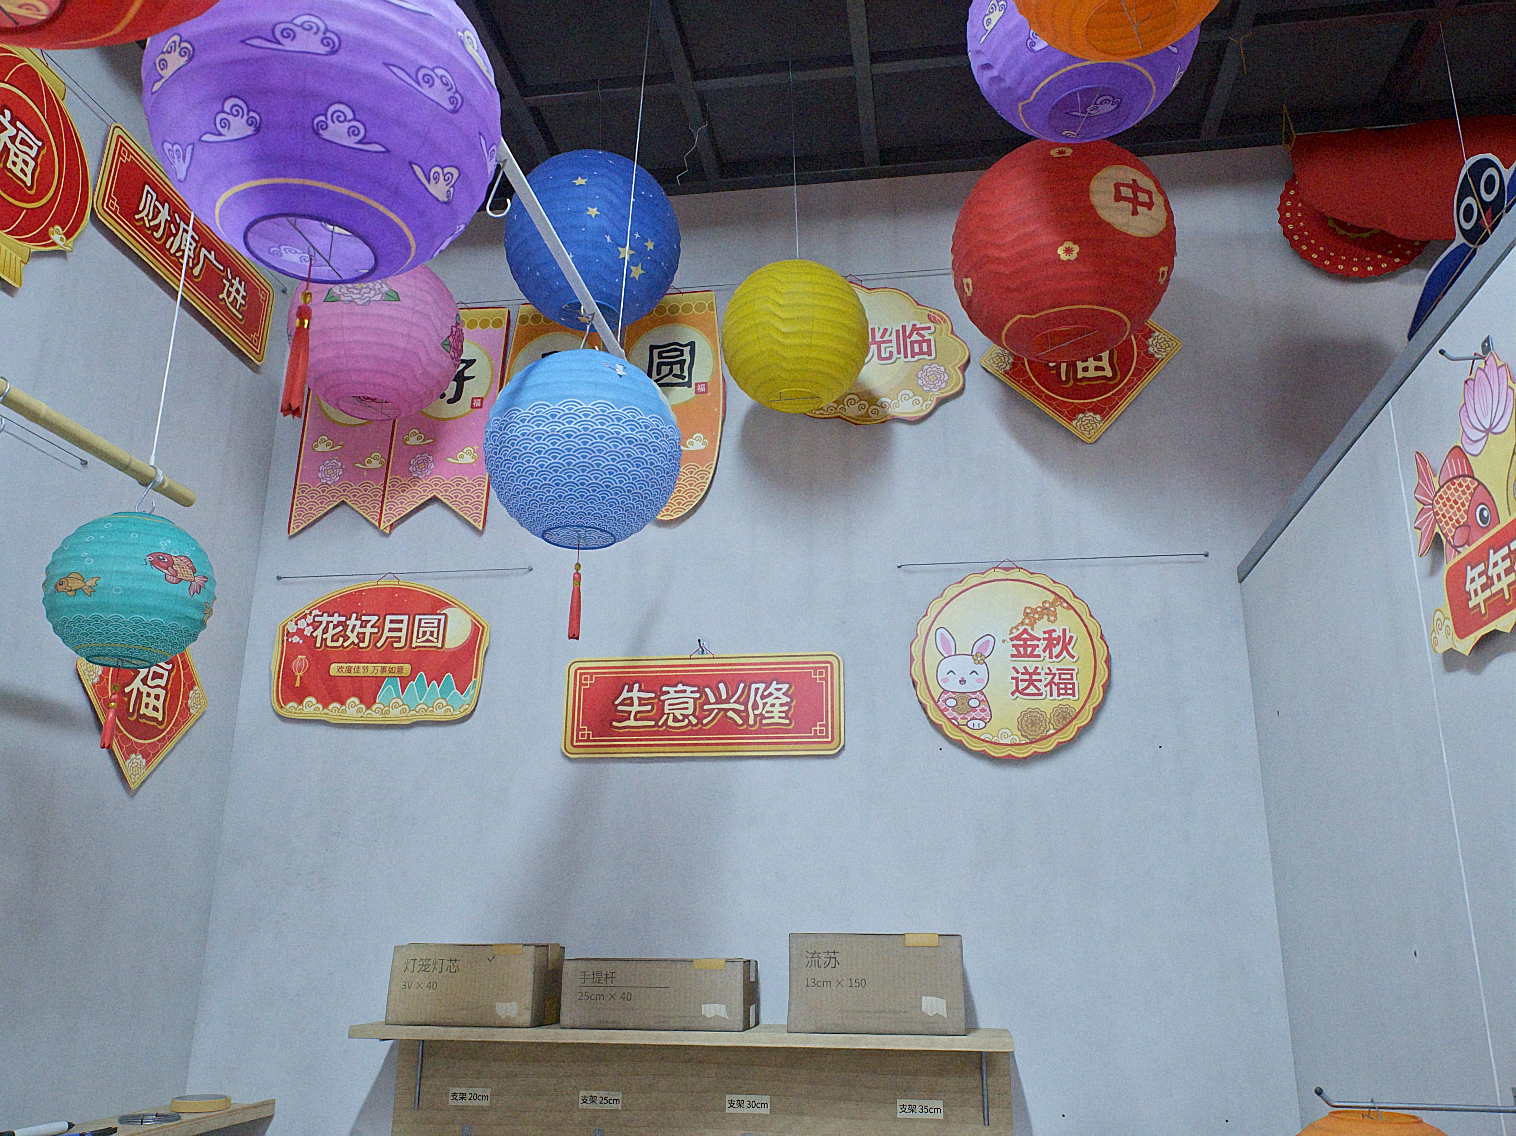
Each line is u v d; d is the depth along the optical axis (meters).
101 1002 1.870
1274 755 1.870
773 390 1.954
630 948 2.025
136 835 1.964
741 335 1.935
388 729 2.202
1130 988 1.894
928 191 2.355
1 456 1.710
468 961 1.874
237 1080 2.060
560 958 1.971
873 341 2.262
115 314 1.959
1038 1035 1.894
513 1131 1.956
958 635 2.073
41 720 1.767
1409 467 1.297
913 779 2.036
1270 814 1.906
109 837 1.901
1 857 1.684
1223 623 2.033
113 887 1.906
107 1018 1.882
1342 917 1.574
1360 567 1.458
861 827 2.026
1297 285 2.186
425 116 0.835
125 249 1.989
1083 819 1.977
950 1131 1.861
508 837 2.111
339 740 2.210
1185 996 1.879
